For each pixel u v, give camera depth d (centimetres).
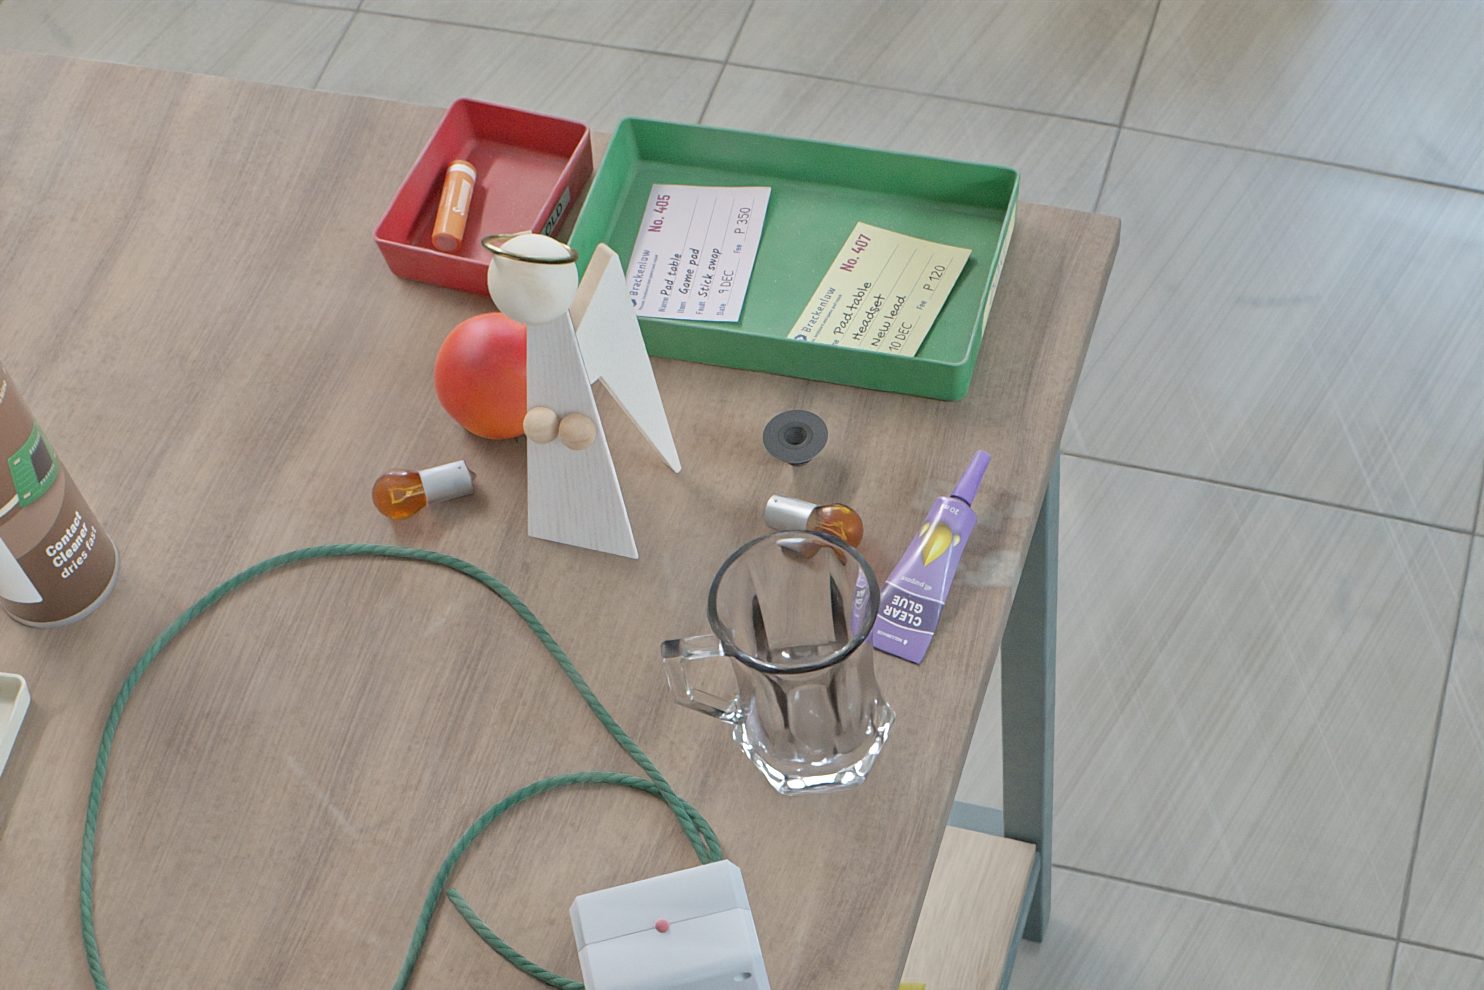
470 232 104.2
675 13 214.9
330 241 104.4
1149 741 178.5
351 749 92.3
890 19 213.9
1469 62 210.6
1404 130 206.7
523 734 92.4
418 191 103.5
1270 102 208.5
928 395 99.1
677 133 103.7
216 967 88.1
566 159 105.9
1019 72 210.5
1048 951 170.8
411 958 87.6
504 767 91.8
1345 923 171.4
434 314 102.3
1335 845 174.3
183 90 109.1
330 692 93.5
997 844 155.5
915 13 214.2
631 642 94.3
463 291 102.8
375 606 95.3
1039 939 170.4
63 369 101.4
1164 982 169.6
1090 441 191.3
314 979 87.8
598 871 89.7
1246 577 185.1
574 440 89.4
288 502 97.8
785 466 98.1
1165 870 173.6
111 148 107.5
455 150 105.7
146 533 97.3
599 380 100.4
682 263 103.0
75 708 93.4
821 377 99.5
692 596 95.2
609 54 212.6
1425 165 204.8
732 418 99.3
